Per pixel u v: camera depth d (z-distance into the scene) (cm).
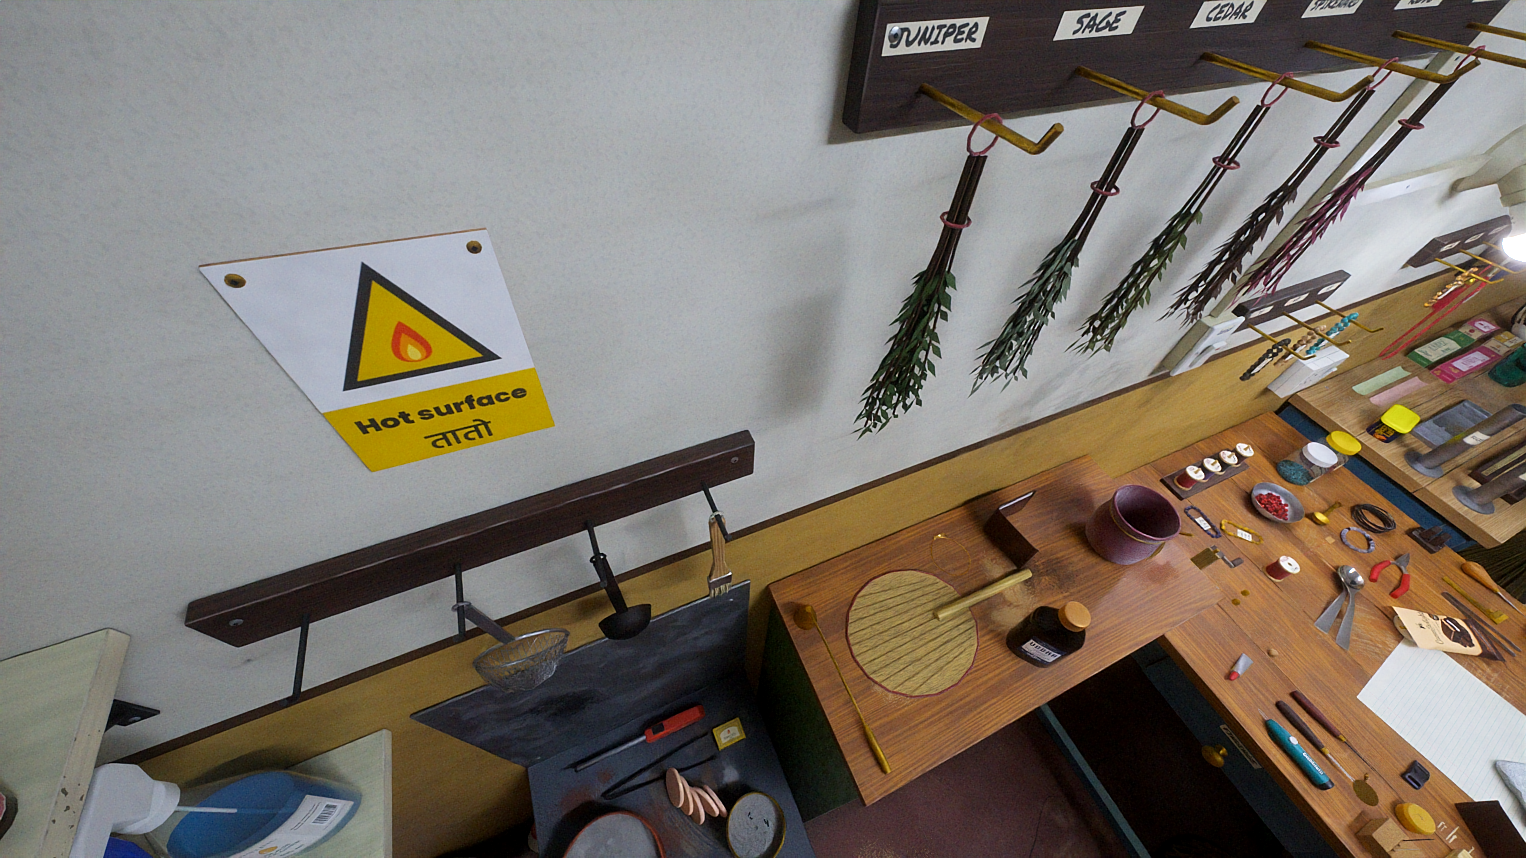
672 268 32.0
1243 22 33.9
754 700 104.7
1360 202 63.5
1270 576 107.9
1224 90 40.7
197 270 22.4
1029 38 28.5
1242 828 147.5
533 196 25.7
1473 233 90.9
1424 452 125.7
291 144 20.7
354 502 35.0
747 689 105.9
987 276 45.6
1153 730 161.8
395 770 72.0
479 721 70.0
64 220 19.6
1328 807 83.7
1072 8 28.3
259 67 18.8
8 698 31.3
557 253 28.3
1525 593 193.9
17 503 26.3
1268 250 64.6
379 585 39.4
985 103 30.4
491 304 28.6
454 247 25.7
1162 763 156.4
